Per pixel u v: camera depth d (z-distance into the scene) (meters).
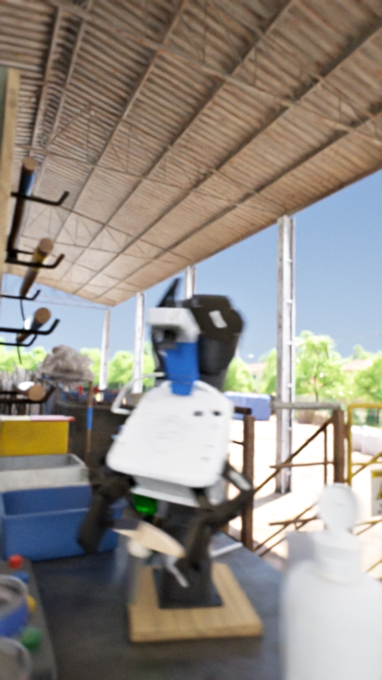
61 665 0.388
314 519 2.019
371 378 36.265
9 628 0.267
